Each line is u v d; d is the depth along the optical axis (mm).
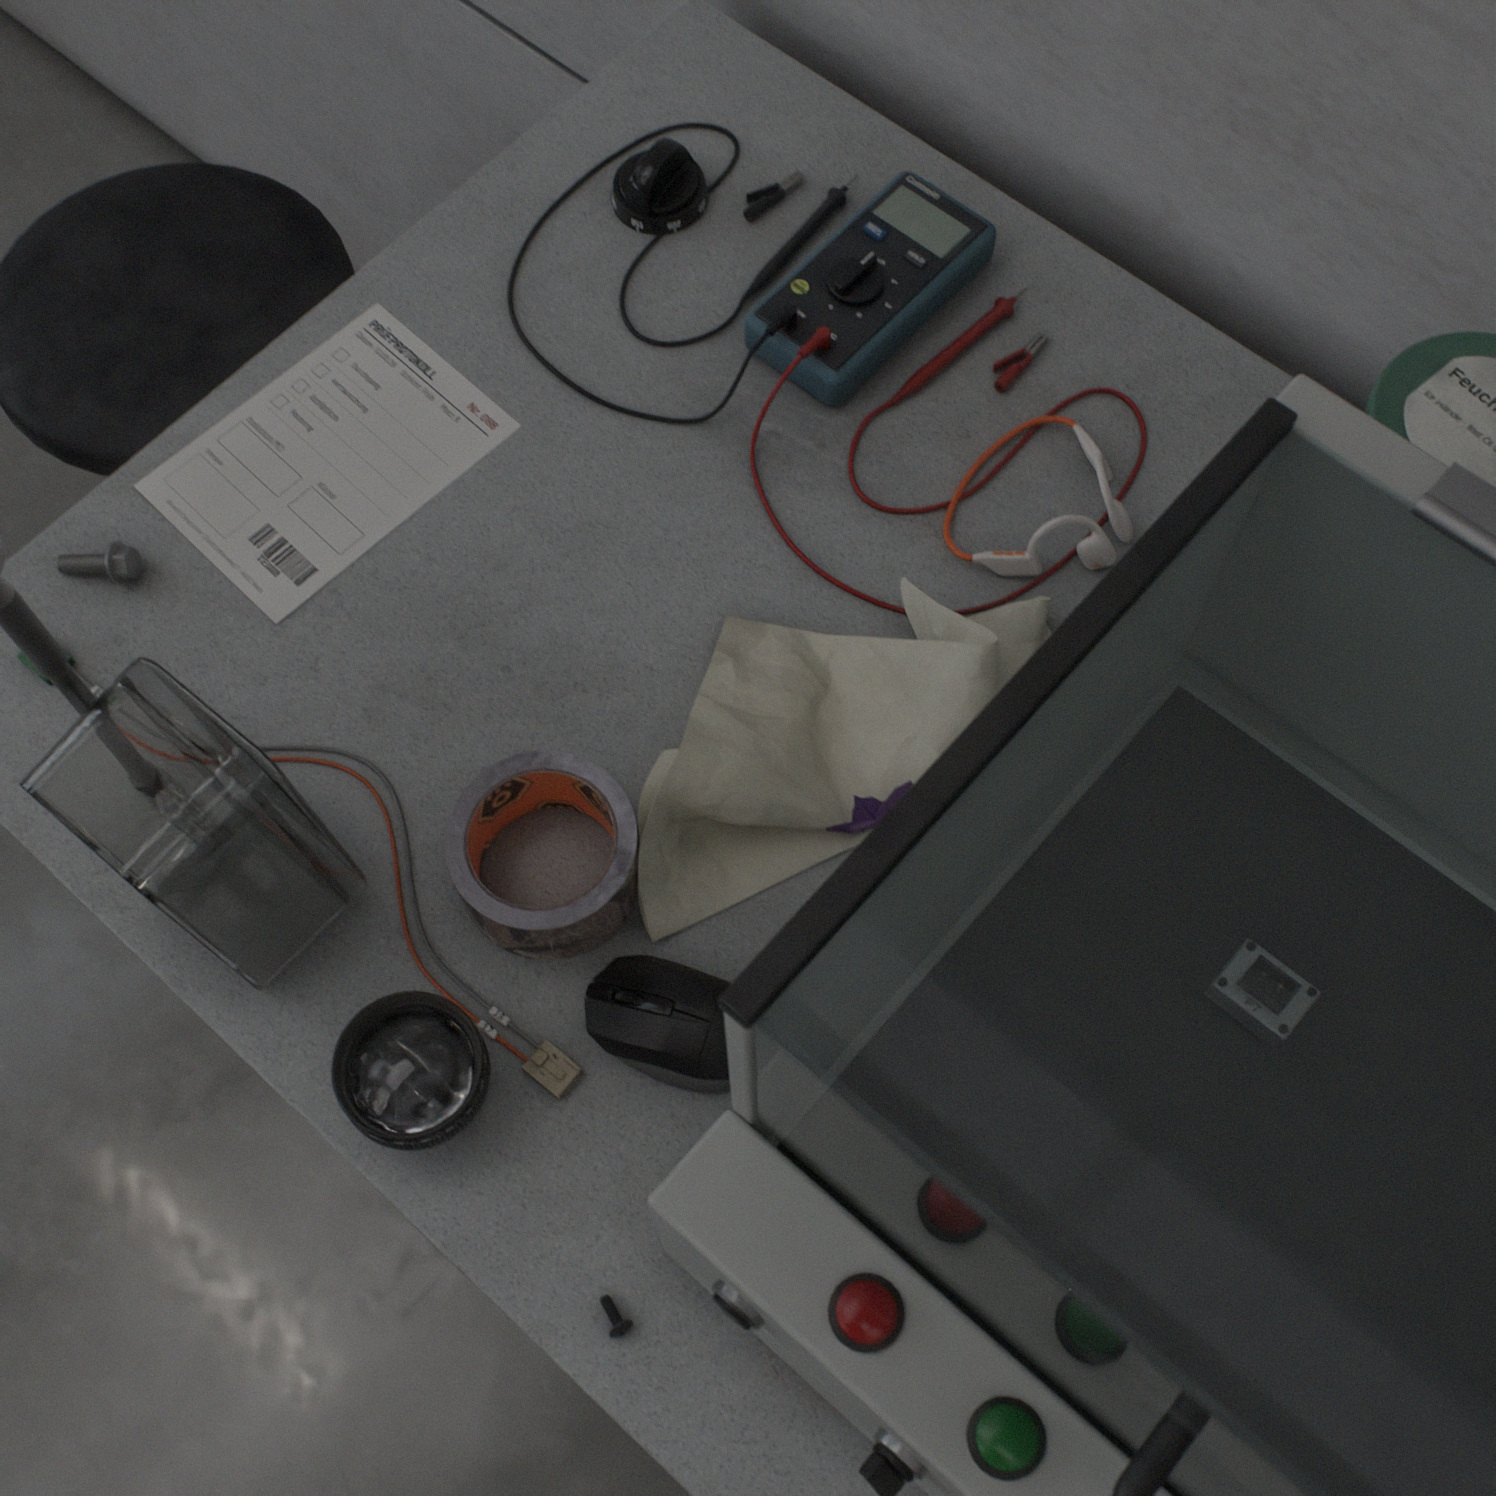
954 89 1228
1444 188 1000
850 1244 792
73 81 2468
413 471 1132
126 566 1081
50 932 1937
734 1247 792
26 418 1512
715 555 1102
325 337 1178
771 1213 799
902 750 1005
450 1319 1759
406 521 1116
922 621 1042
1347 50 978
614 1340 906
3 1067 1874
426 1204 936
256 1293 1772
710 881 1005
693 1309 911
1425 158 994
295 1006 983
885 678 1027
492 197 1227
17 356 1529
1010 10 1136
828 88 1265
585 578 1097
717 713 1009
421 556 1105
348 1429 1717
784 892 1007
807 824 999
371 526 1115
